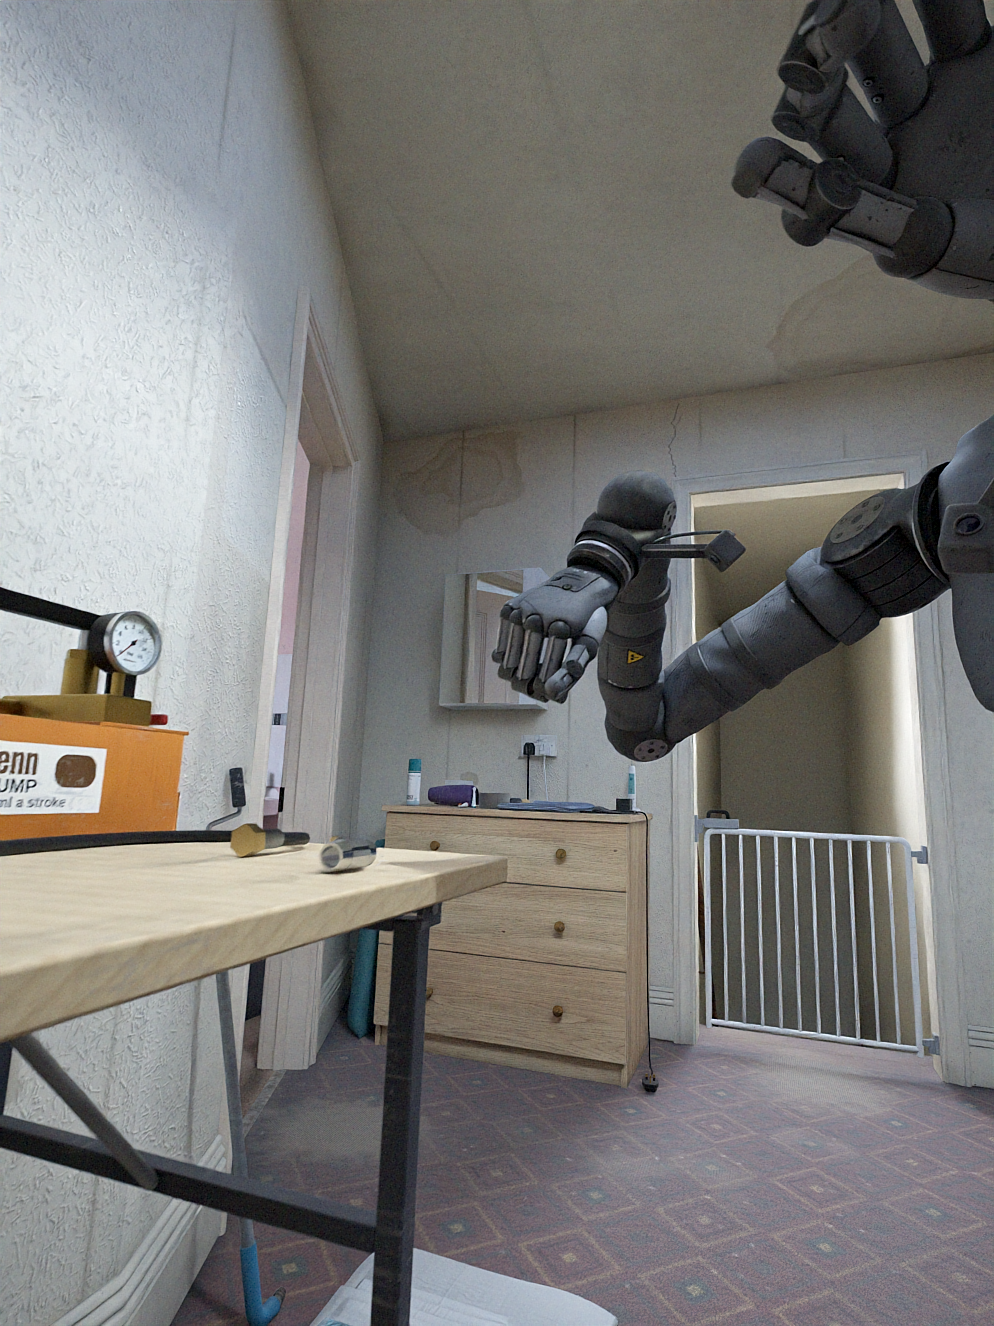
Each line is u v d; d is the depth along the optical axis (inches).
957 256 8.93
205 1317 46.81
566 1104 80.86
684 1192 63.69
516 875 94.06
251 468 57.40
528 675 22.85
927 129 8.93
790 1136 75.08
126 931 11.65
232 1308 47.69
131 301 42.52
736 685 31.33
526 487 126.75
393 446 137.92
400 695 127.99
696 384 115.67
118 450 41.38
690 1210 60.94
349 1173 64.83
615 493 25.71
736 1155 70.65
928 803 97.27
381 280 94.52
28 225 36.53
